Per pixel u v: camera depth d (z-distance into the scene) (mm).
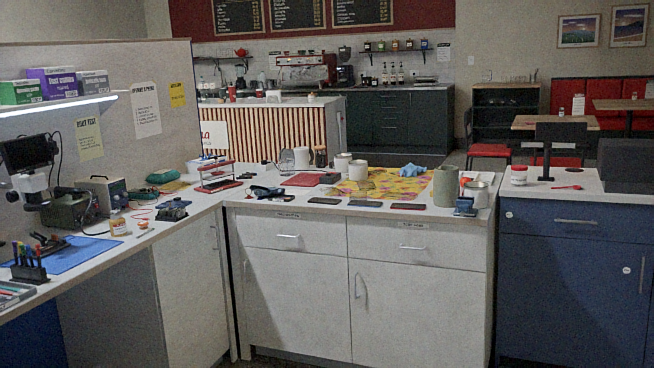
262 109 5925
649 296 2217
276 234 2463
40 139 1936
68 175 2466
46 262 1886
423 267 2262
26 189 1892
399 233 2264
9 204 2201
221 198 2571
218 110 6121
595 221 2222
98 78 2423
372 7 7511
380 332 2423
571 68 6800
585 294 2313
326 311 2505
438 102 6965
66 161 2451
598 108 5613
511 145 2429
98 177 2468
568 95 6784
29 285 1658
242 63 8543
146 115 2921
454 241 2181
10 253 2001
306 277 2499
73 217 2197
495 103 7139
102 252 1949
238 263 2632
